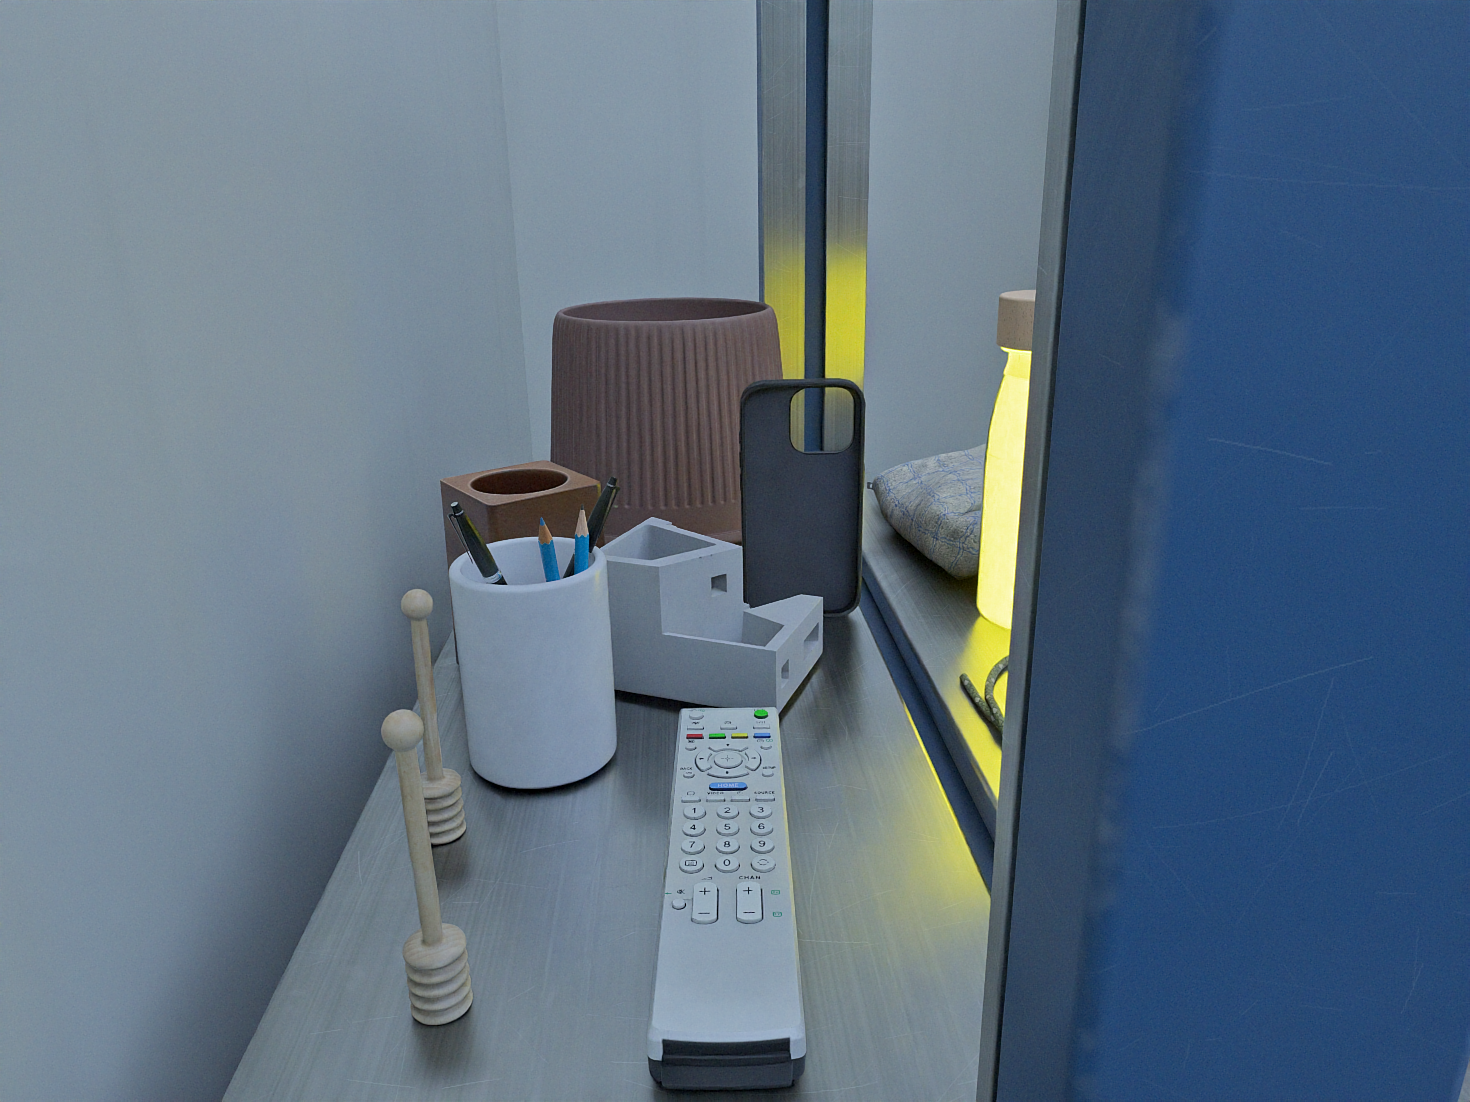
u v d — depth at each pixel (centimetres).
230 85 54.3
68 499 38.7
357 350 74.5
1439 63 16.0
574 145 147.9
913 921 38.7
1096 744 20.3
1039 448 22.9
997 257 156.2
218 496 51.2
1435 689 19.5
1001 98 149.1
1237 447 17.8
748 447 62.9
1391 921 21.2
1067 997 22.3
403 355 87.1
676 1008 31.9
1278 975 21.5
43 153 37.9
